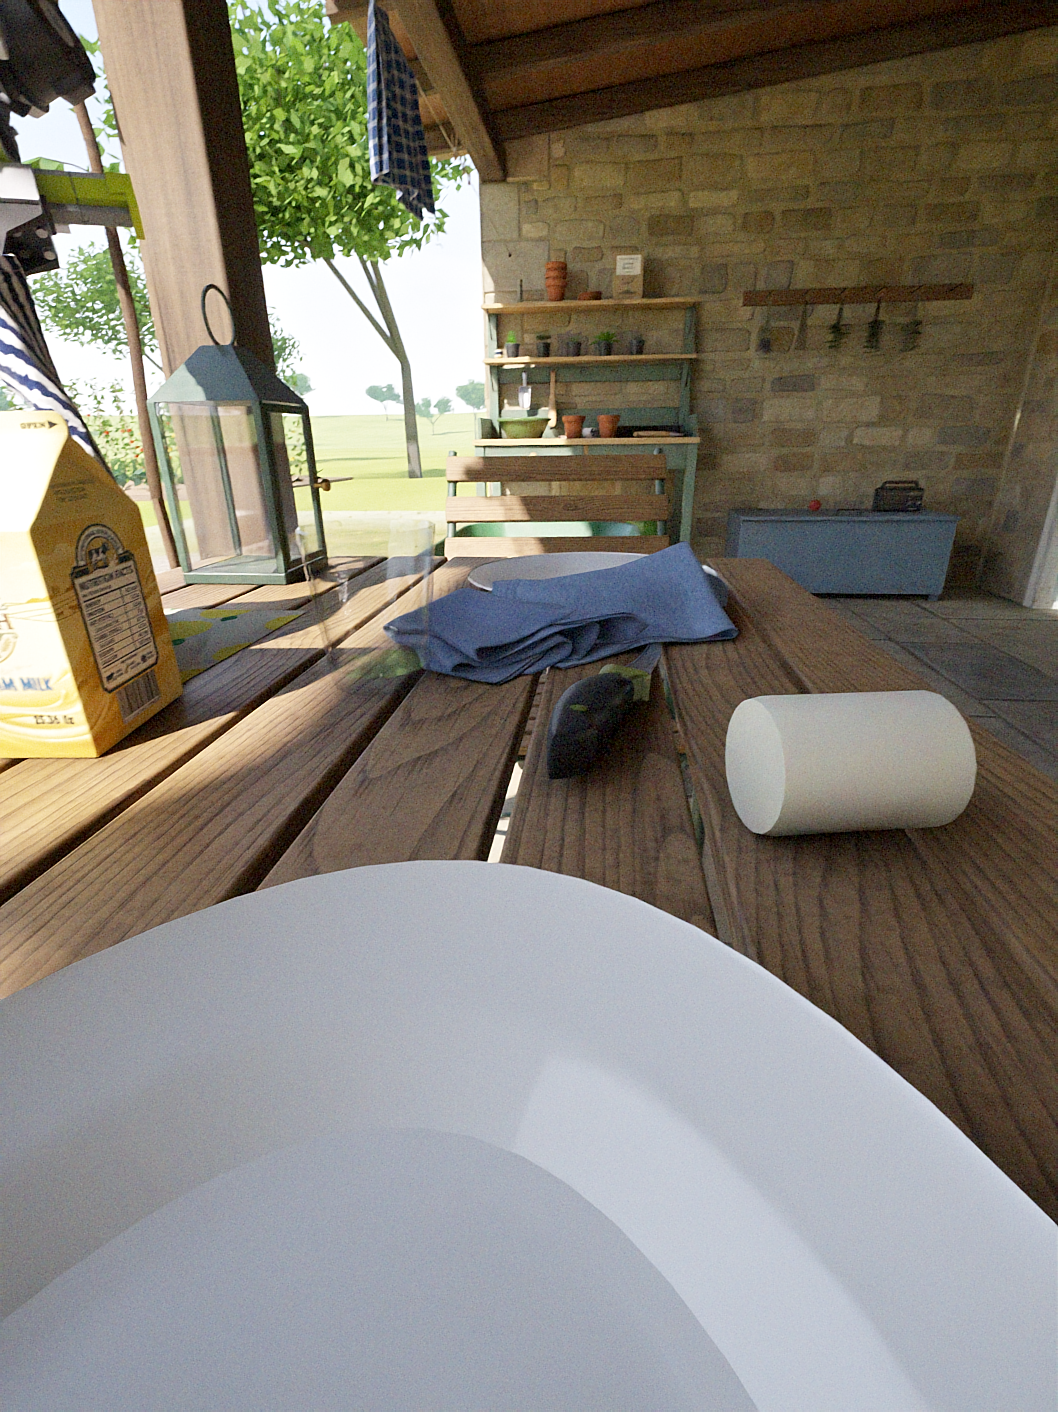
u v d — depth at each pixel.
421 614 0.474
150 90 0.911
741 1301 0.102
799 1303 0.097
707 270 3.529
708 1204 0.111
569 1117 0.128
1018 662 2.645
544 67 2.771
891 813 0.221
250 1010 0.141
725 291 3.560
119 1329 0.104
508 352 3.627
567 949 0.152
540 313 3.687
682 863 0.225
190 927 0.154
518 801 0.265
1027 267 3.377
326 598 0.608
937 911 0.201
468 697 0.371
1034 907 0.202
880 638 2.978
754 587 0.631
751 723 0.235
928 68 3.135
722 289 3.552
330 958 0.153
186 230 0.969
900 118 3.217
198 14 0.905
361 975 0.150
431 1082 0.137
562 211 3.501
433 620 0.466
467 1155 0.128
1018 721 2.106
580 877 0.218
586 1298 0.107
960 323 3.497
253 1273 0.111
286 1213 0.120
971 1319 0.089
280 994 0.145
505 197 3.504
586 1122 0.127
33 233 0.404
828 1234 0.101
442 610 0.479
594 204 3.473
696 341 3.662
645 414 3.793
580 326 3.694
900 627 3.141
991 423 3.657
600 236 3.523
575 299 3.649
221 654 0.449
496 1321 0.105
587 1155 0.124
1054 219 3.294
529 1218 0.118
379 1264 0.112
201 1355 0.101
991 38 3.042
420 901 0.166
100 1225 0.115
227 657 0.445
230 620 0.534
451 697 0.371
